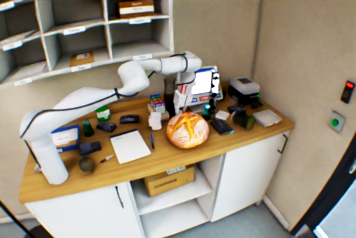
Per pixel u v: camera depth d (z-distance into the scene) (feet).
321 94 3.219
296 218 4.288
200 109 4.135
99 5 3.006
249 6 3.986
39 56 3.039
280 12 3.596
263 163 4.103
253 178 4.288
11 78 2.391
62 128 3.522
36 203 2.497
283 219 4.719
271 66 4.316
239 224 4.957
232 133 3.495
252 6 4.009
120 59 2.729
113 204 3.069
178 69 2.761
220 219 5.131
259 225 4.868
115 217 3.274
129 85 2.261
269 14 3.898
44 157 2.264
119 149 3.137
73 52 3.229
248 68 4.897
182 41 3.936
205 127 3.267
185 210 5.009
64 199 2.649
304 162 3.906
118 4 2.513
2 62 2.383
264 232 4.675
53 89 3.467
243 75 4.957
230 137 3.405
